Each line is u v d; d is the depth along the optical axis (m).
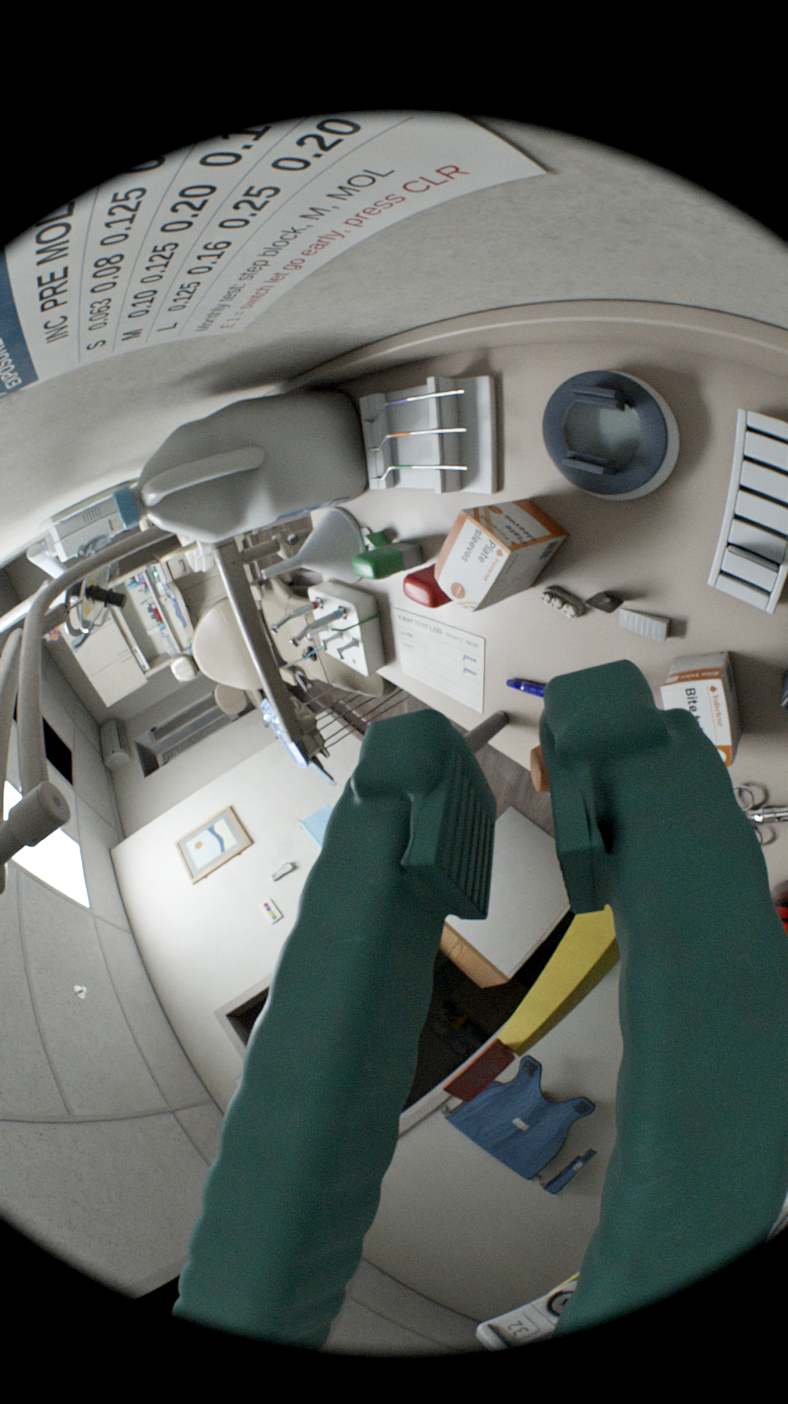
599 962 0.993
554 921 1.547
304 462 0.286
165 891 2.006
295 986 0.059
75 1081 0.518
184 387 0.184
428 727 0.086
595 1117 0.926
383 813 0.085
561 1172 0.705
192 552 1.769
